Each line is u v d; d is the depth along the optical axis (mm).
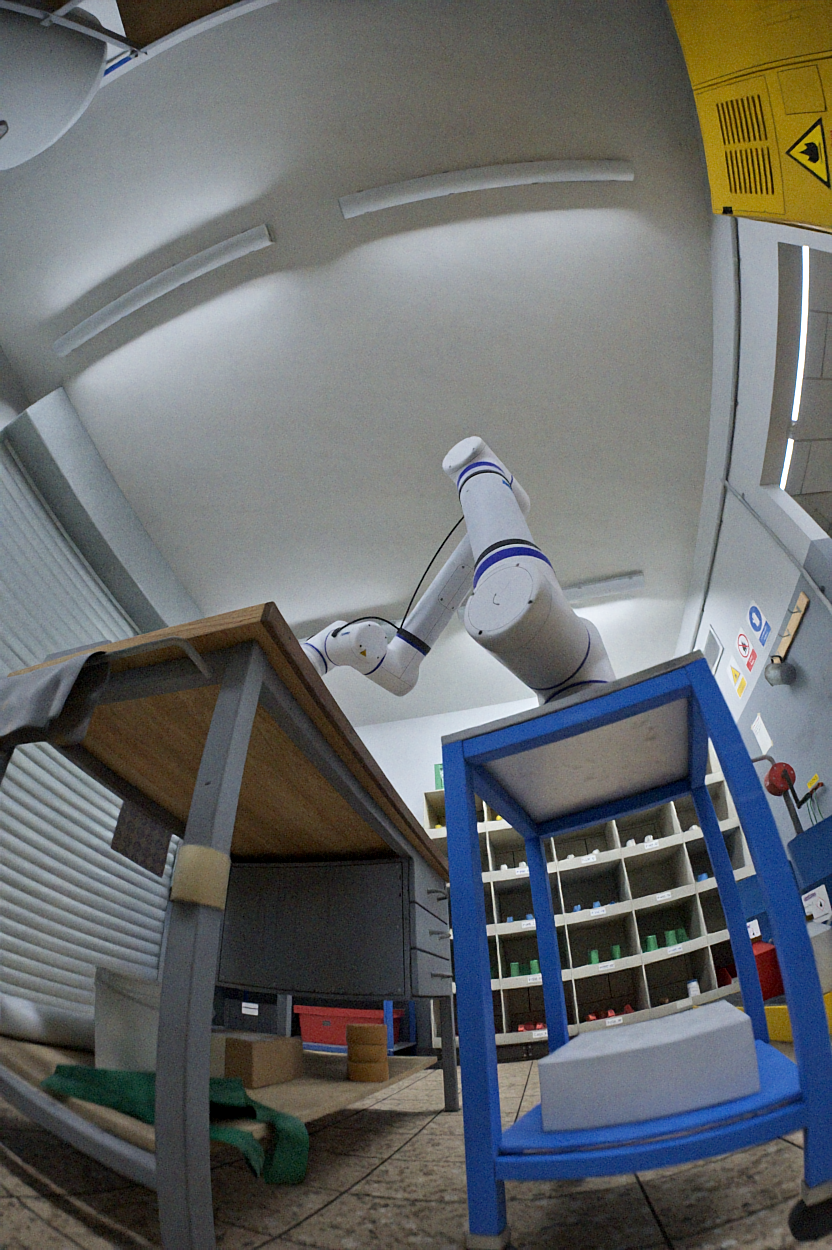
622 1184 345
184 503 2485
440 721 4033
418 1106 1044
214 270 1582
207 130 1052
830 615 1533
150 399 2001
